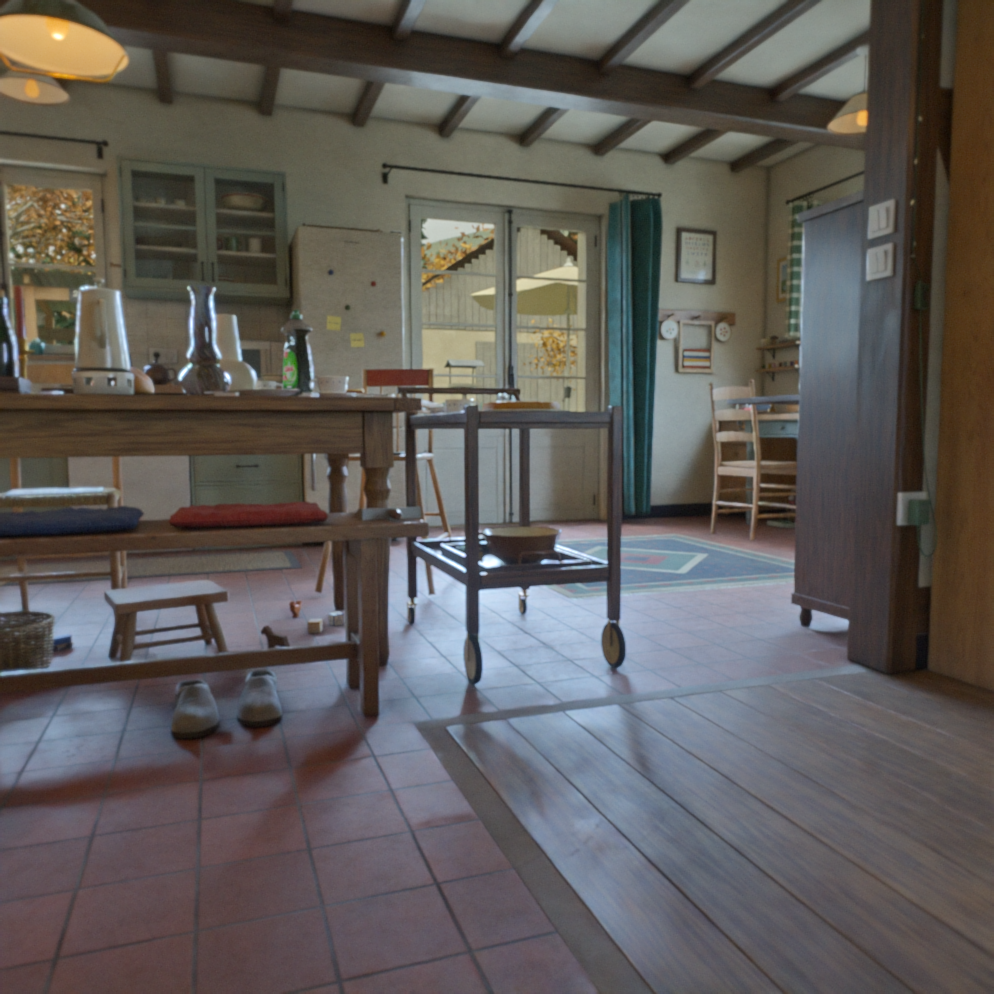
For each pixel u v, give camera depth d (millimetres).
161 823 1369
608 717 1866
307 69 4037
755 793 1472
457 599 3182
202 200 4583
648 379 5700
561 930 1071
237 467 4514
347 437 2182
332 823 1367
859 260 2409
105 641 2565
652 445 5724
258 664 1904
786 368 5900
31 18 2259
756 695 2016
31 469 4181
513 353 5687
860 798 1451
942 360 2144
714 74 4411
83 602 3156
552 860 1246
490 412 2066
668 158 5838
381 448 2207
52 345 4763
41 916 1107
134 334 4807
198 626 2489
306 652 1940
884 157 2123
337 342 4590
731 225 6122
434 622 2801
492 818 1382
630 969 993
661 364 6022
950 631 2150
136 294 4651
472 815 1393
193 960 1014
